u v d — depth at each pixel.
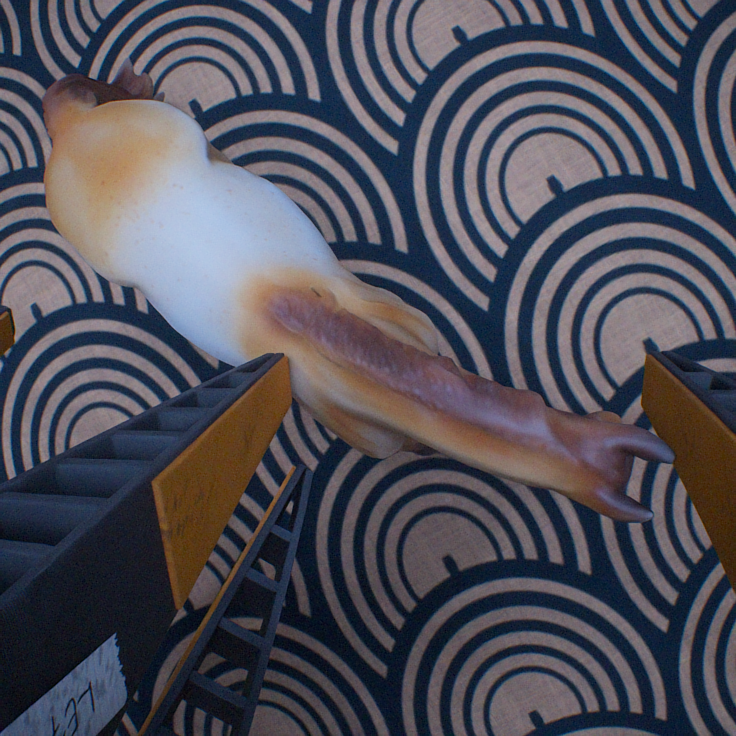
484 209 0.270
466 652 0.273
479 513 0.271
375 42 0.277
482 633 0.272
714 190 0.254
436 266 0.273
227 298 0.162
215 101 0.289
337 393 0.150
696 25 0.253
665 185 0.257
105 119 0.169
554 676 0.267
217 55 0.289
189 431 0.103
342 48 0.279
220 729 0.292
